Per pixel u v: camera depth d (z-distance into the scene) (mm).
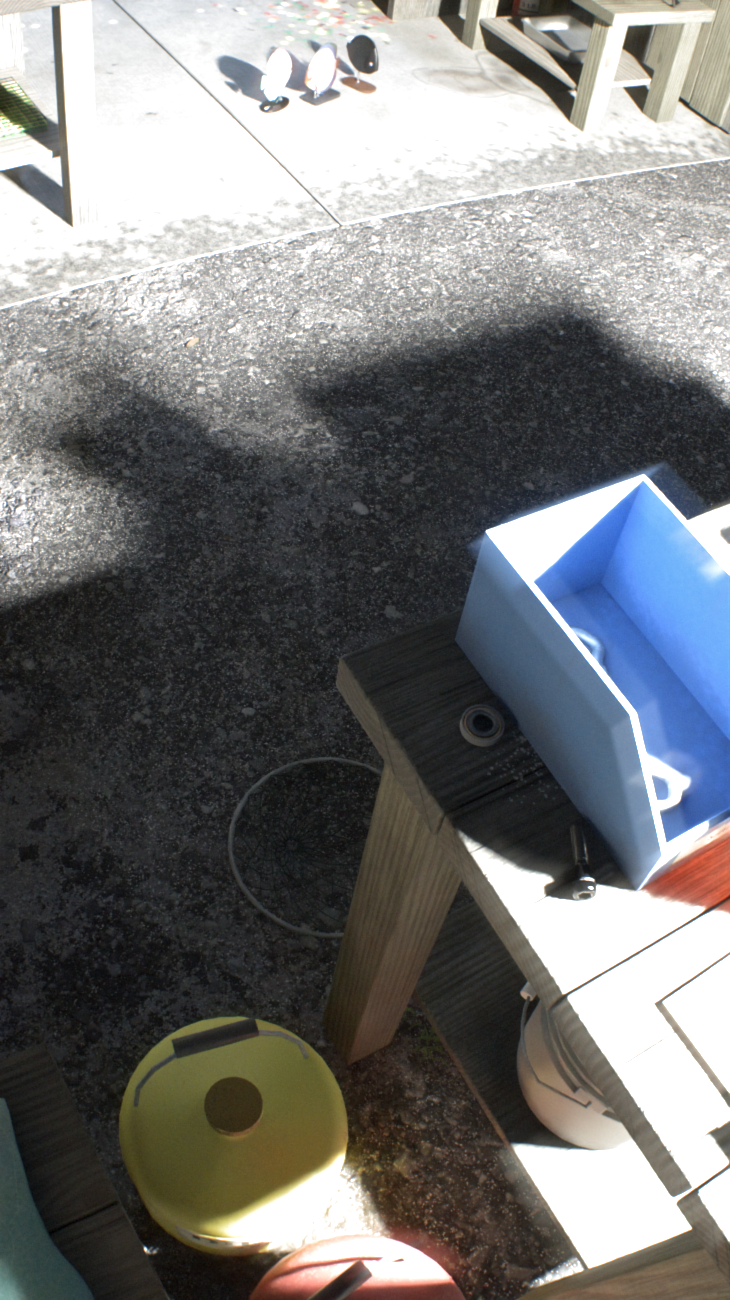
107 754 1696
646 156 3056
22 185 2628
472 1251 1316
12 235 2490
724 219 2886
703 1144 622
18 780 1652
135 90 2989
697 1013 669
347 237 2601
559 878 721
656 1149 630
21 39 2631
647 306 2569
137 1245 918
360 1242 1120
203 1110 1162
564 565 821
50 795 1643
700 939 704
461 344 2391
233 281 2447
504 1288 1290
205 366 2258
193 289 2415
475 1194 1362
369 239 2605
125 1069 1413
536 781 764
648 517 792
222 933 1546
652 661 833
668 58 3048
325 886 1606
